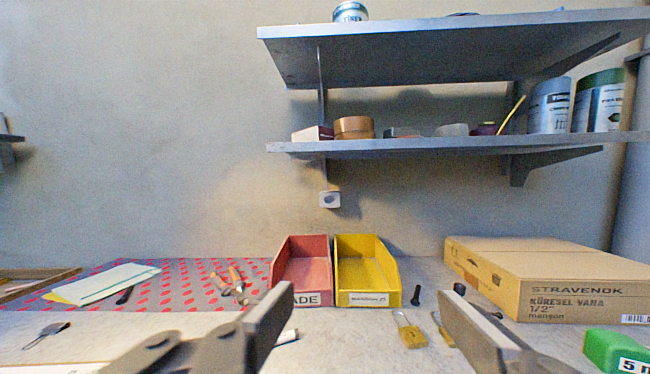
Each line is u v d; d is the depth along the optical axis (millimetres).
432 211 625
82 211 668
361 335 332
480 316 63
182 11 572
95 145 635
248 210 646
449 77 541
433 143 359
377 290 391
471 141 356
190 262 632
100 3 577
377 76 525
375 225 638
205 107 607
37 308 422
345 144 365
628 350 248
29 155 648
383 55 432
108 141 632
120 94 611
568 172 594
